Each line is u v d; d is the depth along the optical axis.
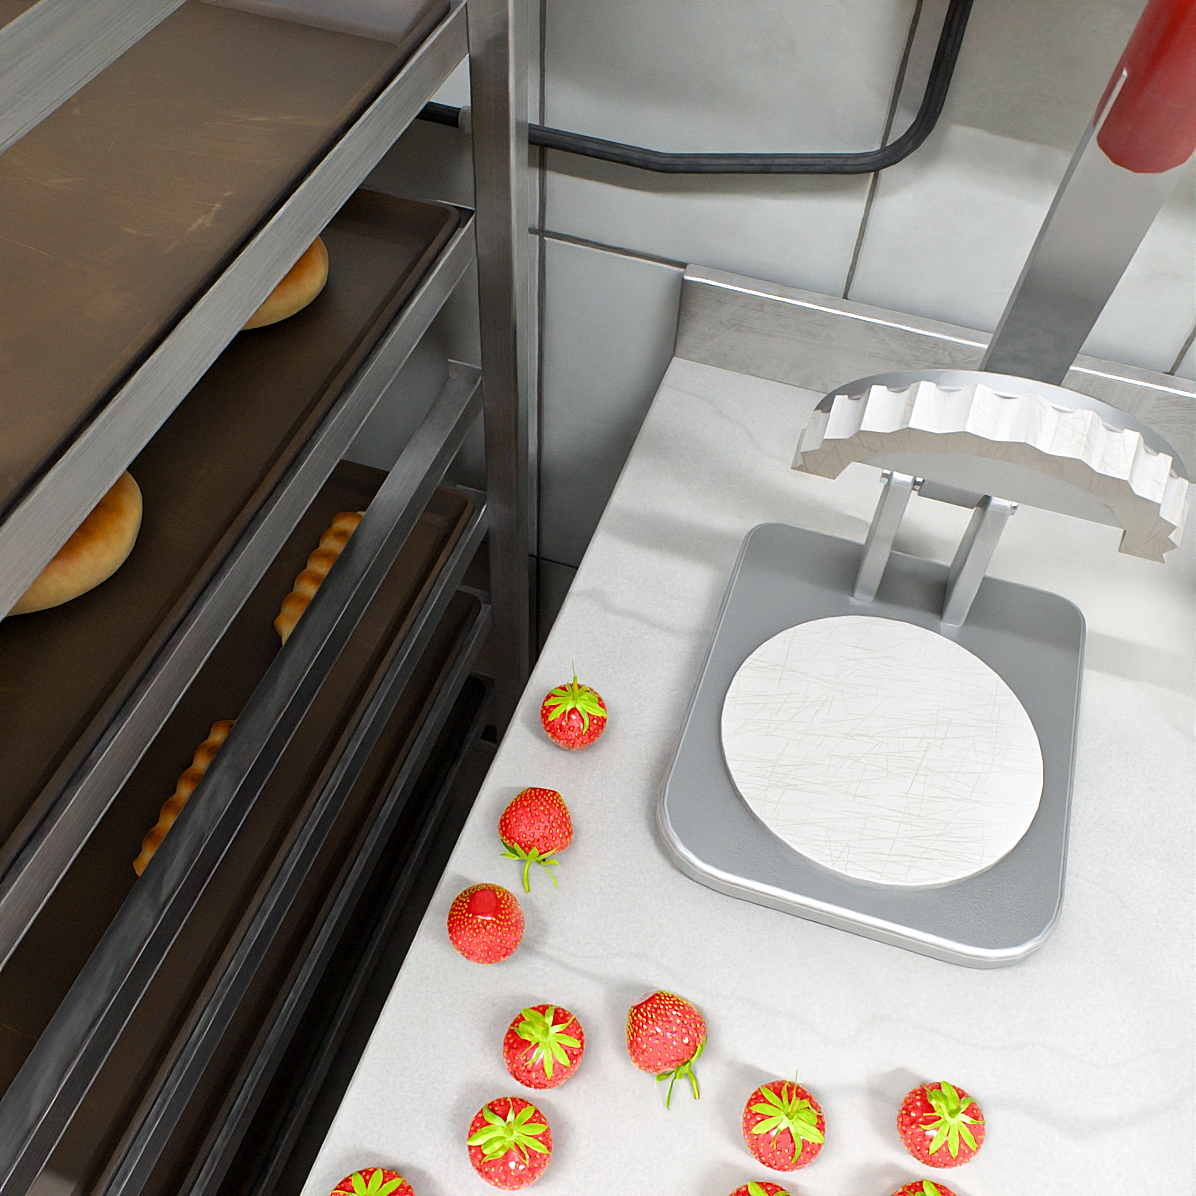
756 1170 0.461
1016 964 0.519
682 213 0.700
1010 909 0.510
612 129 0.672
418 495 0.689
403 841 0.936
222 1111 0.690
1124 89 0.297
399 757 0.841
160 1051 0.610
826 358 0.720
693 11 0.609
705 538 0.661
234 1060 0.723
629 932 0.517
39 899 0.418
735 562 0.626
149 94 0.534
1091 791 0.575
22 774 0.450
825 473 0.452
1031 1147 0.472
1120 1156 0.472
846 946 0.519
